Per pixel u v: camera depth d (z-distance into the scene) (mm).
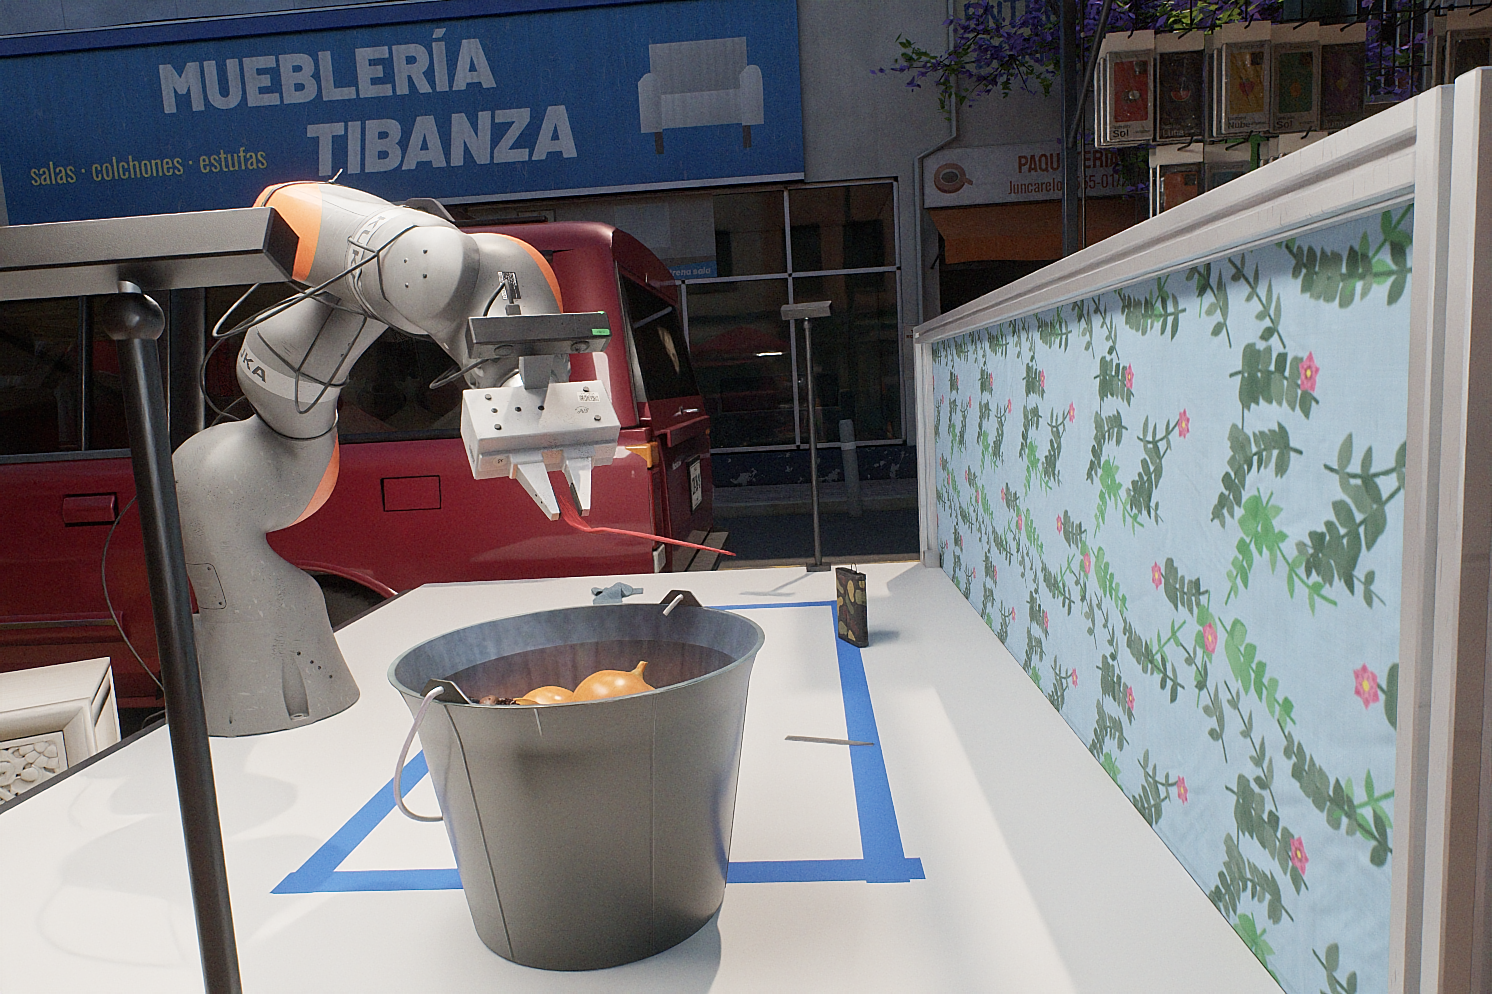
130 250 467
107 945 833
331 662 1448
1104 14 1626
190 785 510
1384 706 551
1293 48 1732
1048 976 718
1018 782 1059
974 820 975
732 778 813
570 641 980
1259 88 1711
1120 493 984
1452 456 426
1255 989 690
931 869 883
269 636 1379
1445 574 435
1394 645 539
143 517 492
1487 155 404
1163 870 858
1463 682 433
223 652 1370
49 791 1191
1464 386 417
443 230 908
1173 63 1748
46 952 827
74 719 1949
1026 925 785
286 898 896
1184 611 833
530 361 854
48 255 471
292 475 1392
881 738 1211
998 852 907
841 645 1647
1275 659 676
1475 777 439
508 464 844
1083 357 1087
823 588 2111
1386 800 553
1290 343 635
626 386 2558
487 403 848
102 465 2632
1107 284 899
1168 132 1765
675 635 966
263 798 1132
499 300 901
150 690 2716
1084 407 1092
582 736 696
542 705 679
